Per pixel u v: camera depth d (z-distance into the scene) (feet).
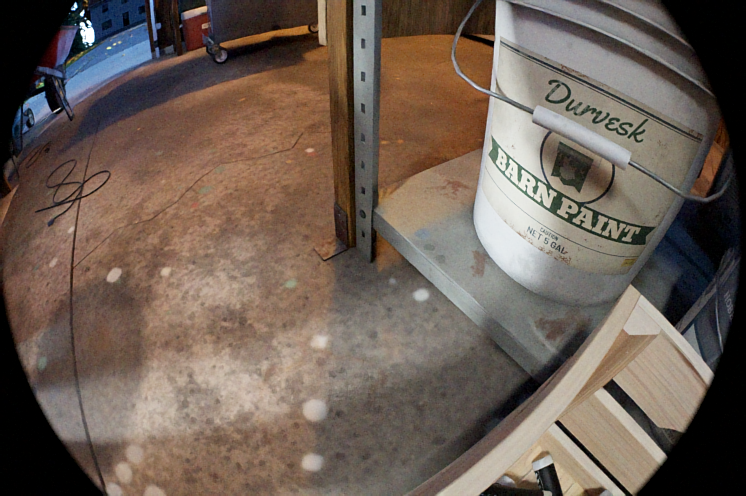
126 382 1.110
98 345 1.216
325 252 1.726
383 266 1.676
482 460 0.341
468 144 2.608
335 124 1.353
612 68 0.558
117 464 0.804
